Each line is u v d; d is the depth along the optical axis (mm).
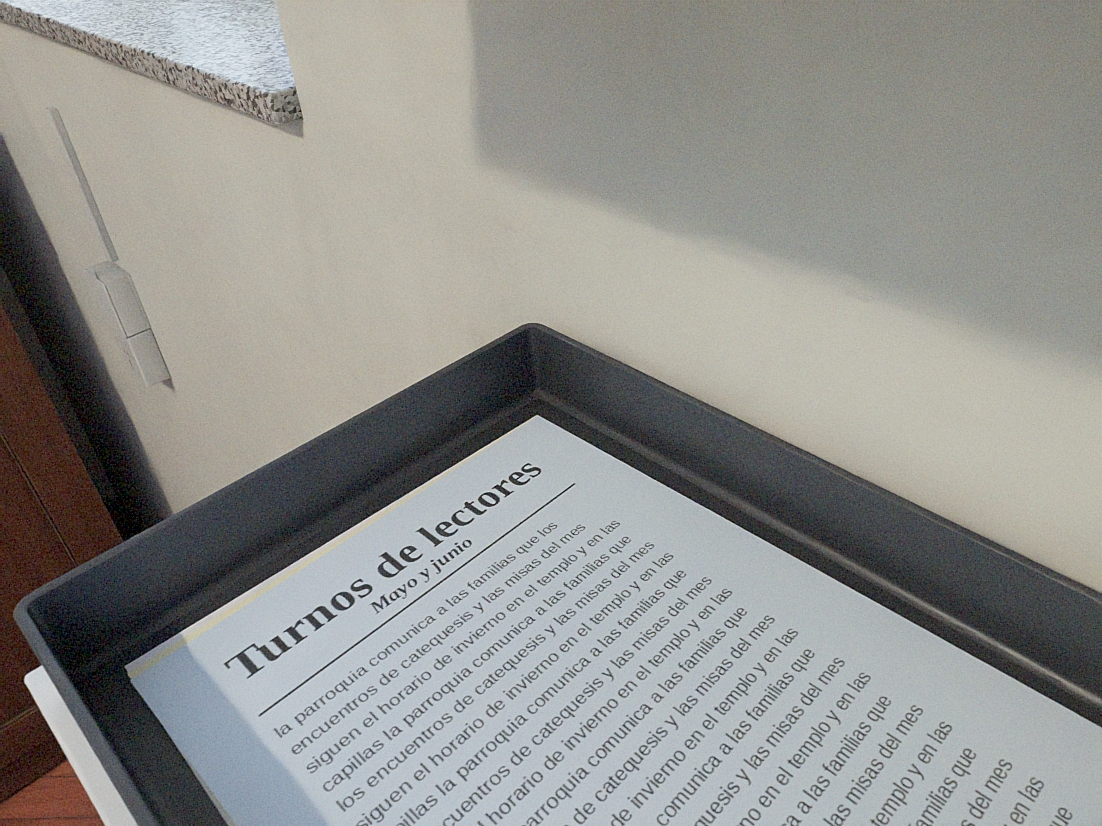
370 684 308
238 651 324
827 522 341
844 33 262
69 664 319
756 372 354
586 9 331
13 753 1467
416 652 318
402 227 507
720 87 303
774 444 343
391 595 341
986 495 301
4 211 1411
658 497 377
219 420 1025
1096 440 264
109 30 686
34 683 325
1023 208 248
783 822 259
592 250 393
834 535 342
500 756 282
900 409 311
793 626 317
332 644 323
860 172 279
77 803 1525
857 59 263
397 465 400
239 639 328
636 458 402
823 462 330
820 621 318
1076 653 285
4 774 1508
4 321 1193
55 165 1031
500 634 322
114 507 2063
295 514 368
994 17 231
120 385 1378
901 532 316
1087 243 240
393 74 442
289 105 525
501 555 355
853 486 323
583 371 414
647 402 389
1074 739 274
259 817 271
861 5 255
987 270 264
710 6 291
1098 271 241
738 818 261
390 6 418
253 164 618
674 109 322
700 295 357
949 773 268
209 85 567
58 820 1502
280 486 356
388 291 557
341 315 629
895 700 289
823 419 339
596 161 365
